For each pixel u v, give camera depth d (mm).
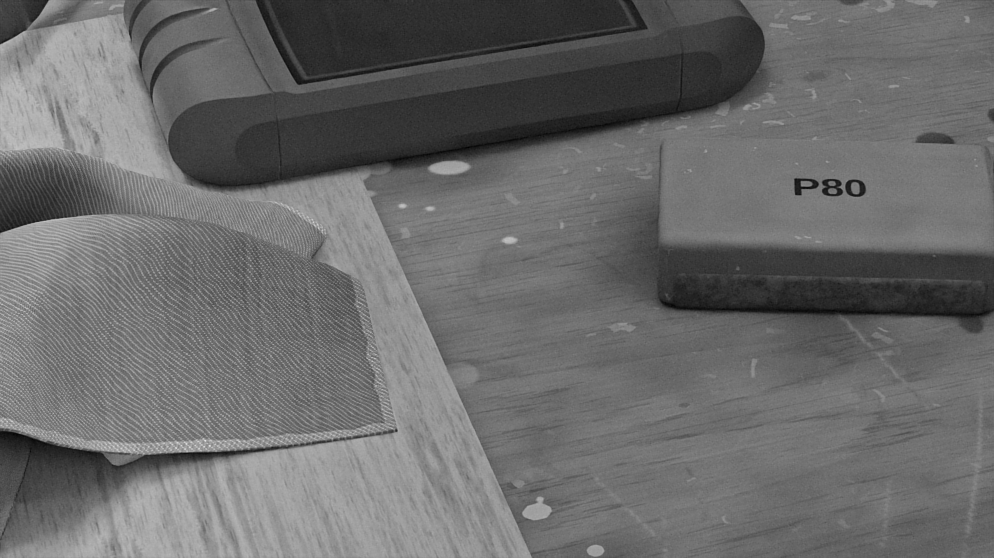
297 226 838
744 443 779
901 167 843
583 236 862
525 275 844
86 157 783
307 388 782
